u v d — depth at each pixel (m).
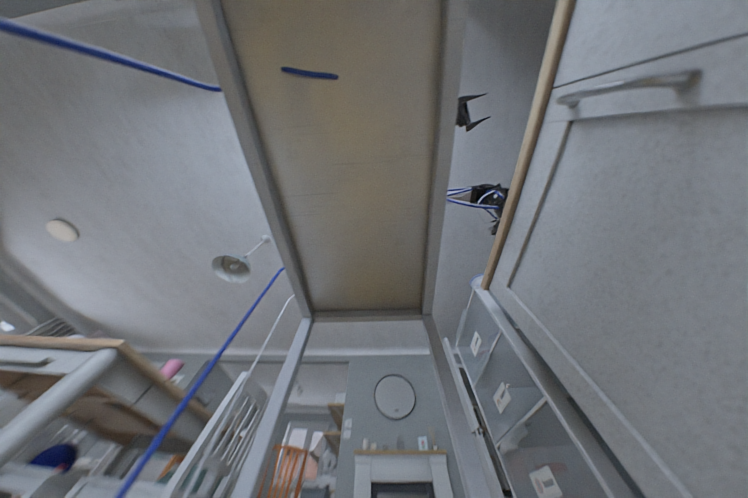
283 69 0.283
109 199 2.110
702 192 0.169
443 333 3.199
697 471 0.167
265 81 0.294
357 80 0.293
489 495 0.237
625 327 0.236
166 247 2.431
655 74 0.189
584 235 0.286
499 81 1.536
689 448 0.174
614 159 0.241
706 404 0.166
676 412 0.186
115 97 1.618
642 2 0.190
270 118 0.320
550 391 0.376
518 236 0.419
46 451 0.858
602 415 0.253
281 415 0.346
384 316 0.526
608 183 0.250
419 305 0.539
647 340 0.213
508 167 1.874
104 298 2.966
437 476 1.967
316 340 3.362
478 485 0.246
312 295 0.527
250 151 0.323
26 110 1.655
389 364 3.236
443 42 0.257
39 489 0.675
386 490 1.937
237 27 0.262
